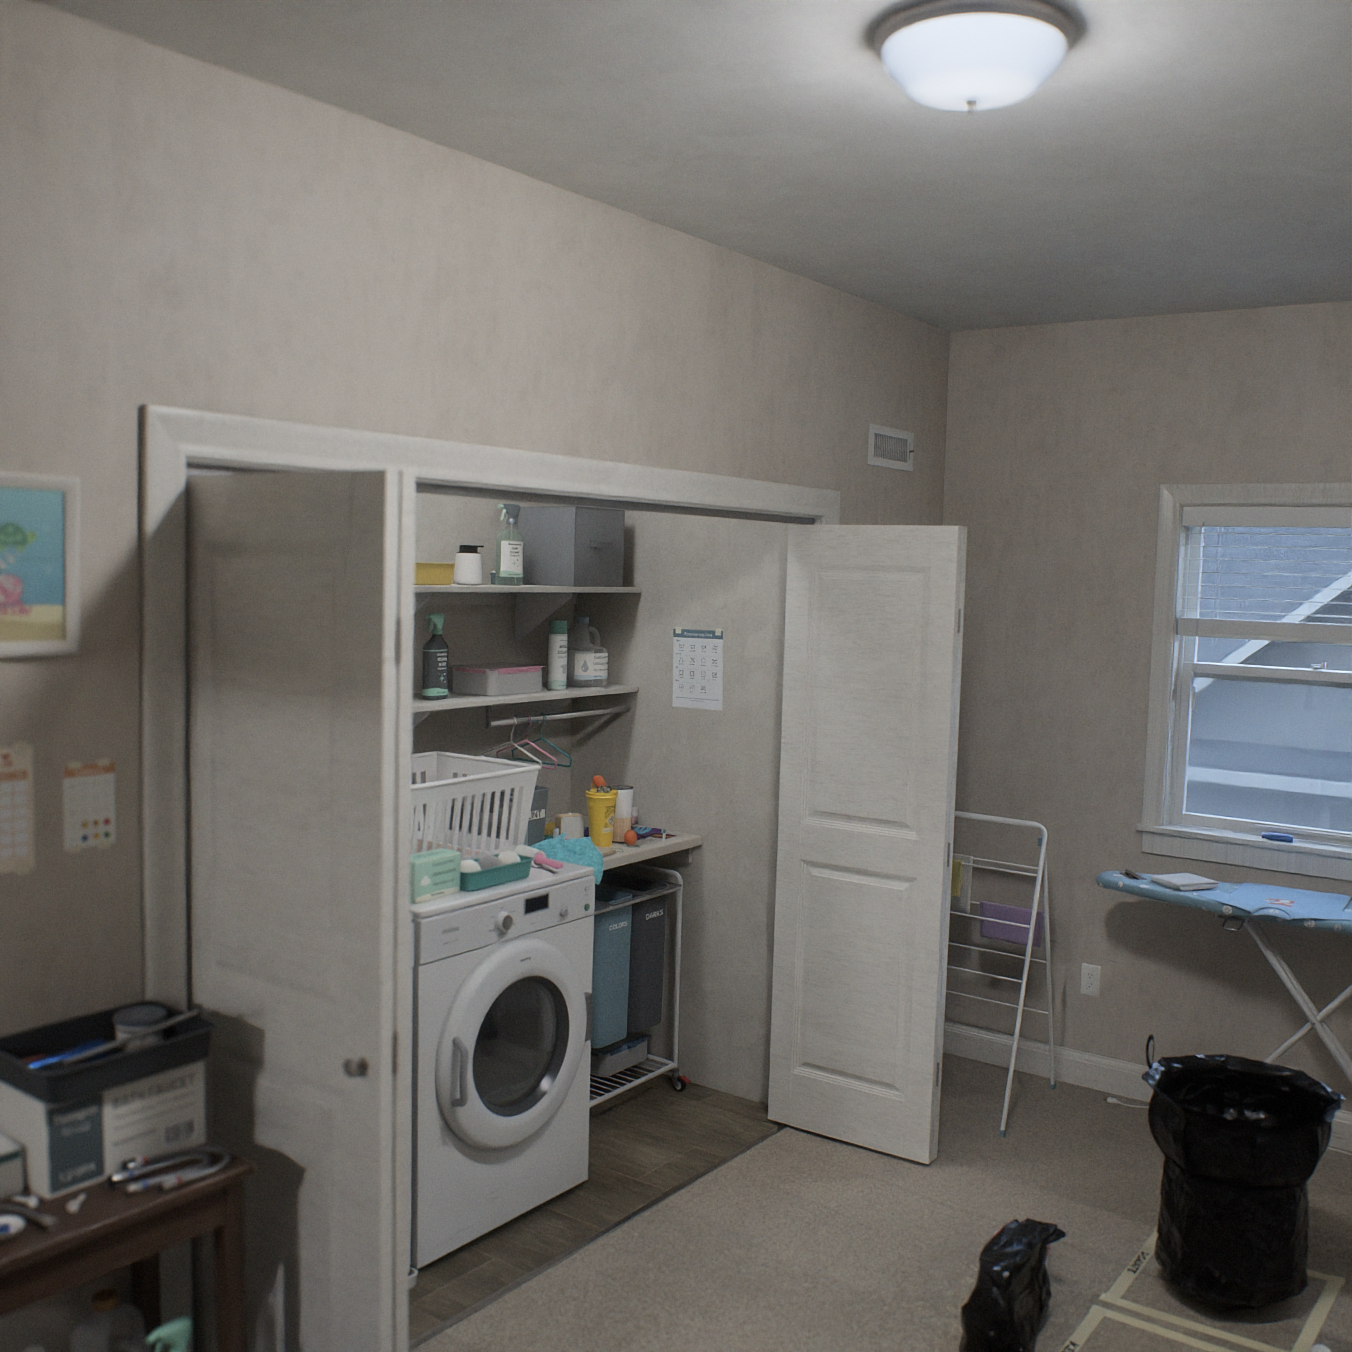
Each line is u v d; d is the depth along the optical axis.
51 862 2.349
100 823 2.420
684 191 3.295
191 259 2.489
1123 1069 4.814
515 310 3.196
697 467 3.835
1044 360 4.879
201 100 2.478
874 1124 4.284
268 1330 2.529
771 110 2.688
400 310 2.909
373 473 2.243
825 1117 4.384
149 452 2.431
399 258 2.896
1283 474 4.413
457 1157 3.536
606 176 3.184
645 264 3.581
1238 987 4.574
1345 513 4.302
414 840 3.612
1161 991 4.732
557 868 3.804
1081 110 2.621
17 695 2.279
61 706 2.346
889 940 4.227
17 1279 1.995
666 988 4.908
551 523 4.662
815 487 4.369
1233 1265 3.295
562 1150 3.888
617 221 3.475
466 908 3.501
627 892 4.596
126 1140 2.265
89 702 2.388
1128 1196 4.019
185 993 2.578
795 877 4.405
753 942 4.672
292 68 2.511
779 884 4.440
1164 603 4.655
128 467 2.418
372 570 2.255
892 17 2.194
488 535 4.688
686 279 3.732
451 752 4.616
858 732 4.253
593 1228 3.751
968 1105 4.705
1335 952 4.383
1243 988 4.564
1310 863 4.407
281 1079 2.474
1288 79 2.405
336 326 2.773
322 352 2.749
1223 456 4.524
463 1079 3.403
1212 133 2.721
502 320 3.163
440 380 3.019
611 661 4.989
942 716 4.087
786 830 4.415
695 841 4.748
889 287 4.337
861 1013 4.295
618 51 2.397
